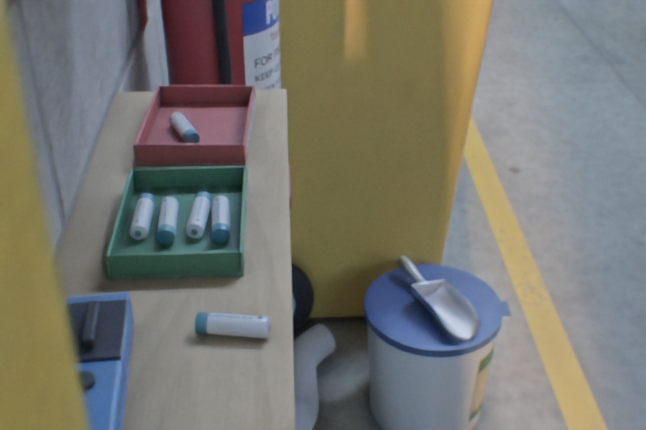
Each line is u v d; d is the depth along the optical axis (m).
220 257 0.634
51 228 0.653
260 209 0.722
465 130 1.589
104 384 0.510
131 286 0.633
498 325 1.457
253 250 0.672
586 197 2.273
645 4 3.559
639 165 2.418
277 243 0.680
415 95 1.531
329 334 1.721
